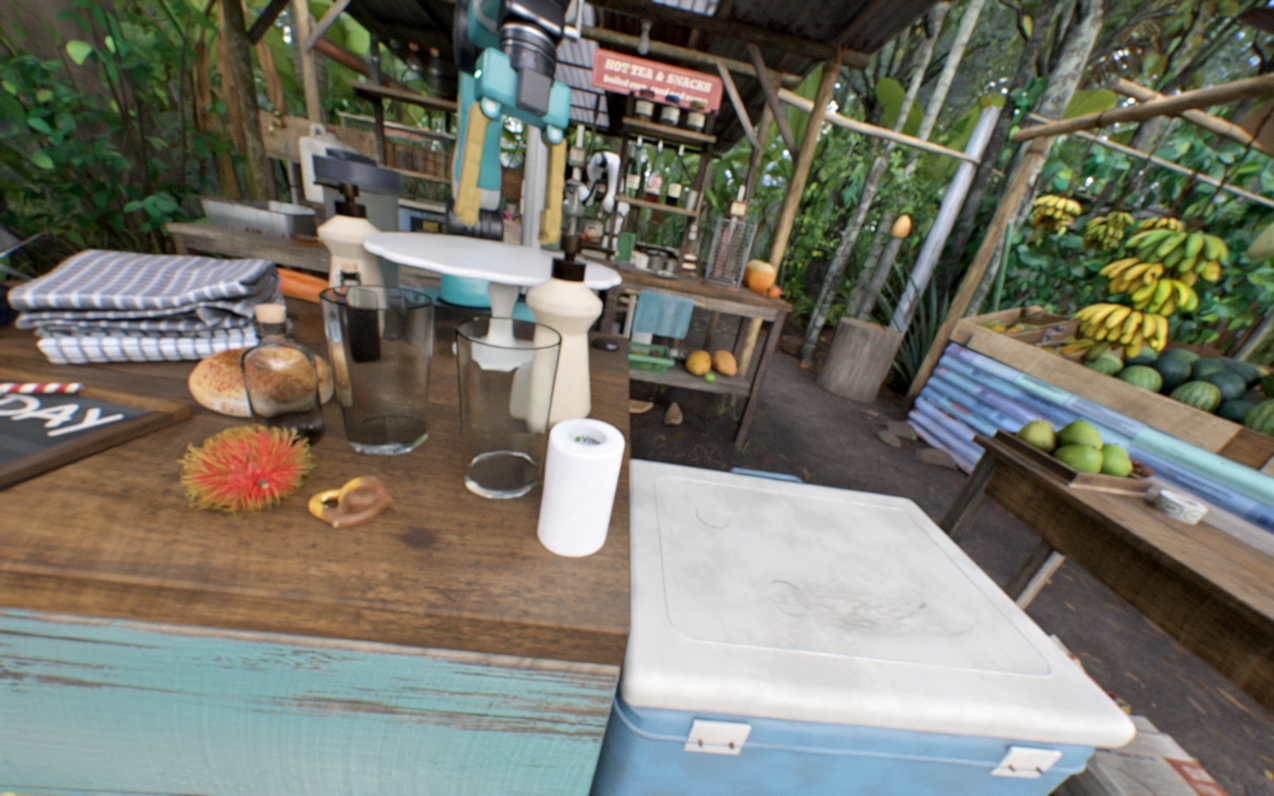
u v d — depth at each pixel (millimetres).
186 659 214
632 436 2239
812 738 423
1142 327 1891
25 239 418
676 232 8350
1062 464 892
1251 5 3010
